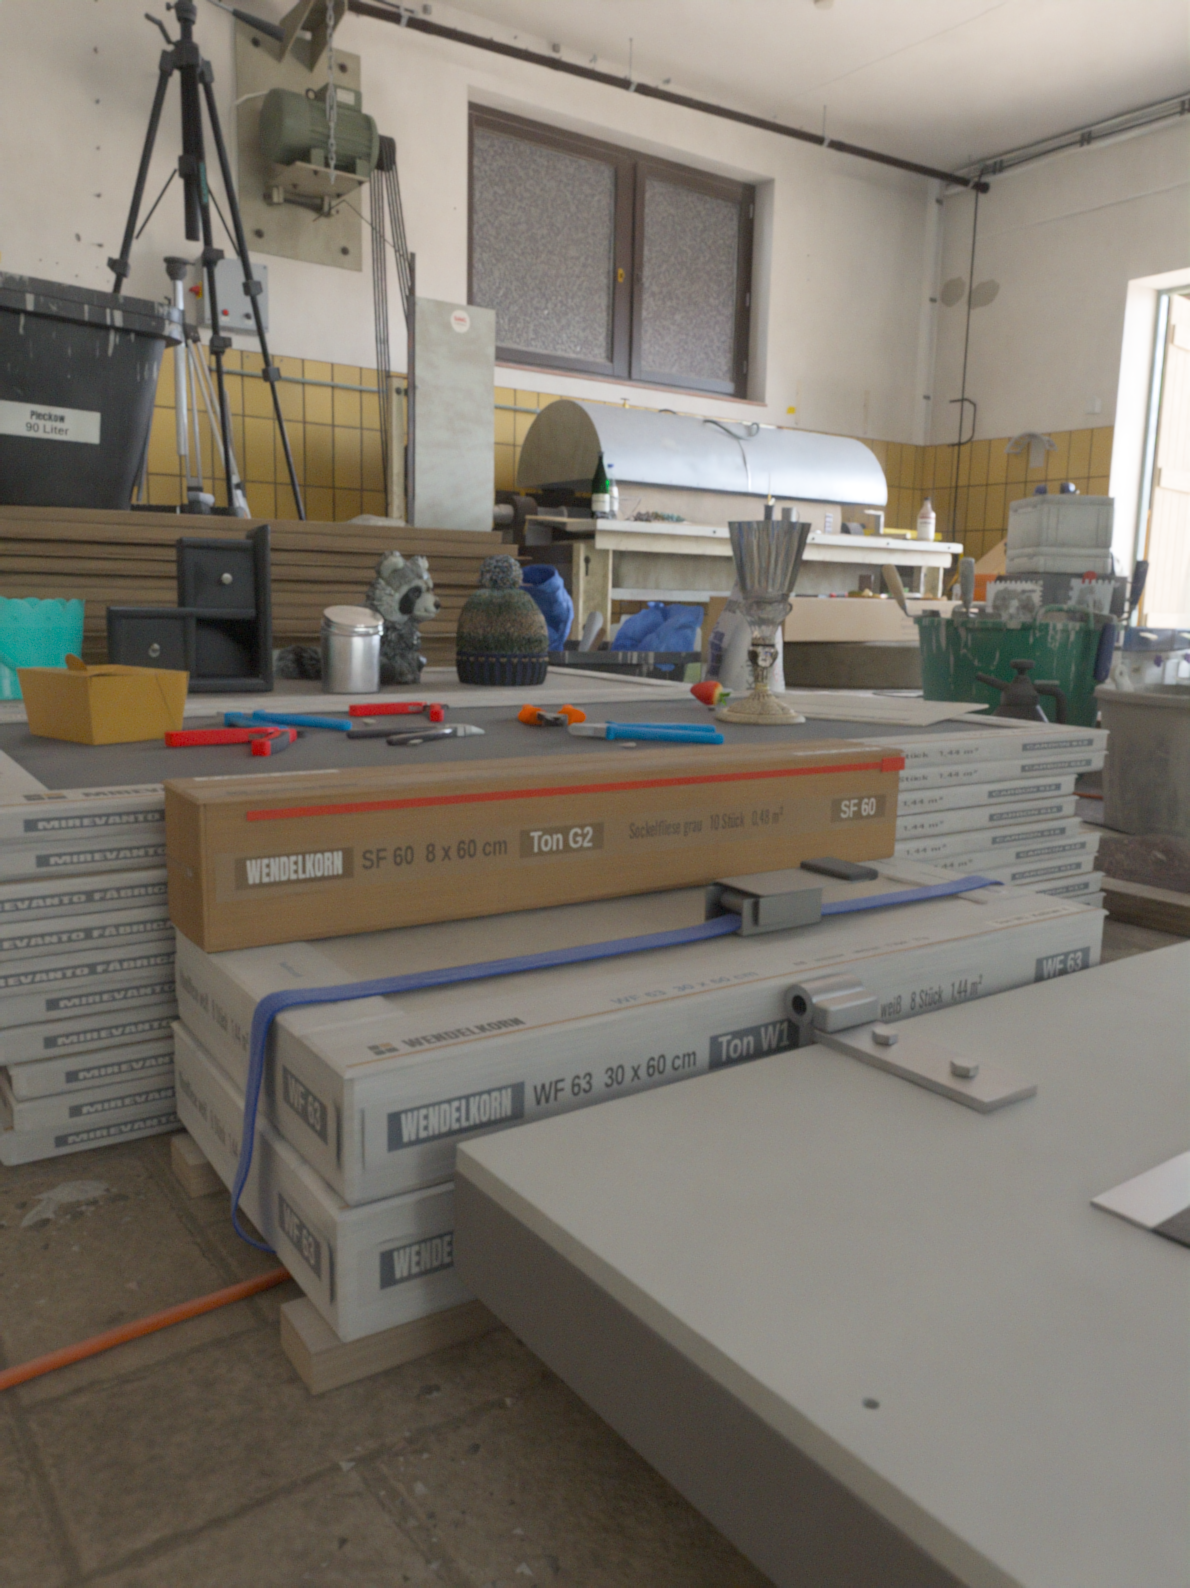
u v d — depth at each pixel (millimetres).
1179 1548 326
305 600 2275
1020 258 7611
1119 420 7185
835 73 6519
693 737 1211
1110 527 4763
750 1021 706
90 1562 486
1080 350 7325
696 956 771
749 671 2771
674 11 5872
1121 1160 557
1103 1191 527
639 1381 447
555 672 2278
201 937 737
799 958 760
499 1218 526
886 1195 518
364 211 5776
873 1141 571
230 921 740
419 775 831
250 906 746
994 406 7847
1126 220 7028
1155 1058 686
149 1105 841
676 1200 510
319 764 1019
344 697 1607
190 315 5379
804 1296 441
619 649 2727
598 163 6681
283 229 5552
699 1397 418
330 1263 592
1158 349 7256
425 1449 554
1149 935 1457
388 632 1874
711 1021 689
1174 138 6765
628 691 1825
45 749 1071
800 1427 378
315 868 763
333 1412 578
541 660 1950
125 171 5140
